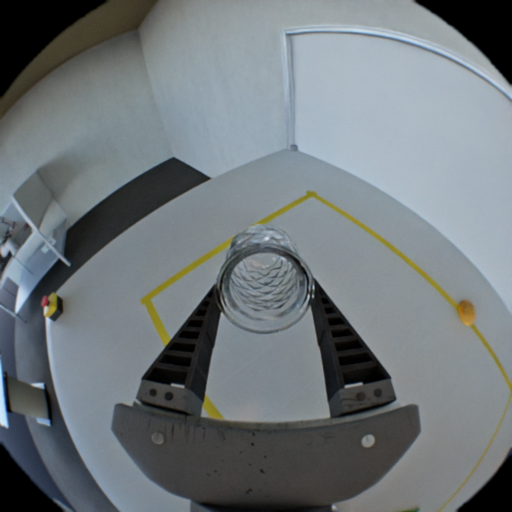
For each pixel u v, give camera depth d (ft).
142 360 1.147
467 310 0.974
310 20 0.960
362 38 0.670
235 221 1.816
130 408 0.199
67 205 6.891
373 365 0.271
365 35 0.611
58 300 1.392
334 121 1.844
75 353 1.146
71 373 1.031
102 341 1.225
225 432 0.186
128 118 6.503
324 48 1.059
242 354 1.157
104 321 1.328
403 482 0.440
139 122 7.112
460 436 0.472
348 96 1.439
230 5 0.995
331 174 2.205
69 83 2.351
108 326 1.301
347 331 0.356
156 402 0.233
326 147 2.236
